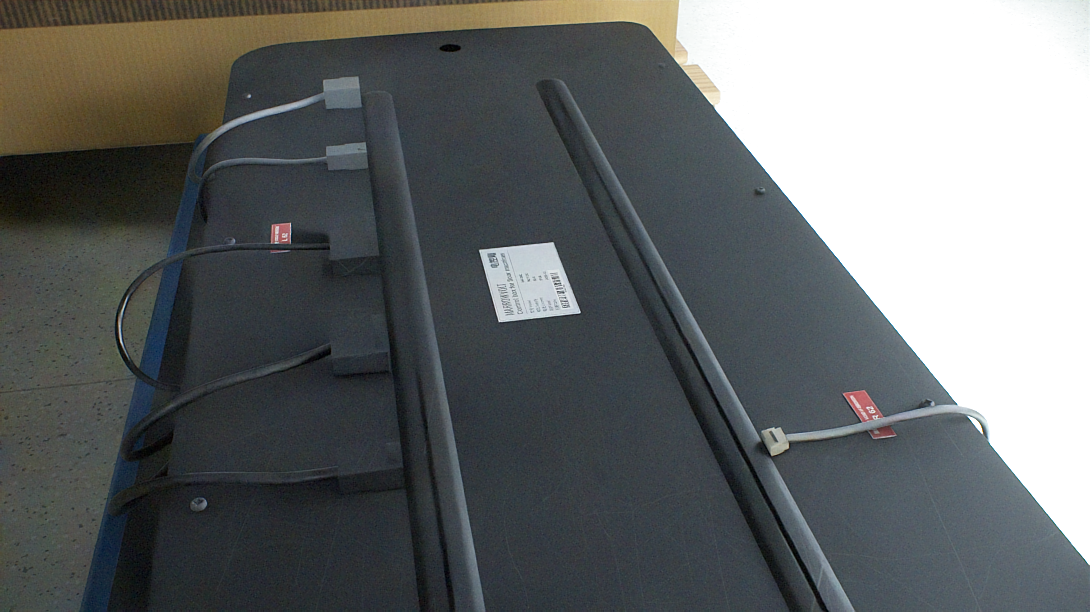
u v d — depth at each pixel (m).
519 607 0.459
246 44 1.128
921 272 1.231
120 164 1.461
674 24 1.206
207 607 0.458
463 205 0.768
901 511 0.509
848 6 2.056
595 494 0.518
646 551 0.486
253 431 0.556
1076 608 0.460
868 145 1.522
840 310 0.655
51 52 1.094
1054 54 1.838
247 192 0.784
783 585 0.468
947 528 0.499
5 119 1.128
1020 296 1.188
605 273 0.690
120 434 0.984
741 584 0.470
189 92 1.148
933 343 1.112
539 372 0.600
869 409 0.573
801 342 0.626
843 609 0.455
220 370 0.601
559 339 0.627
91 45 1.098
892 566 0.479
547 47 1.045
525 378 0.595
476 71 0.990
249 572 0.475
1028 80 1.736
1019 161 1.480
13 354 1.089
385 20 1.140
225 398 0.579
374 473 0.511
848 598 0.464
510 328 0.637
